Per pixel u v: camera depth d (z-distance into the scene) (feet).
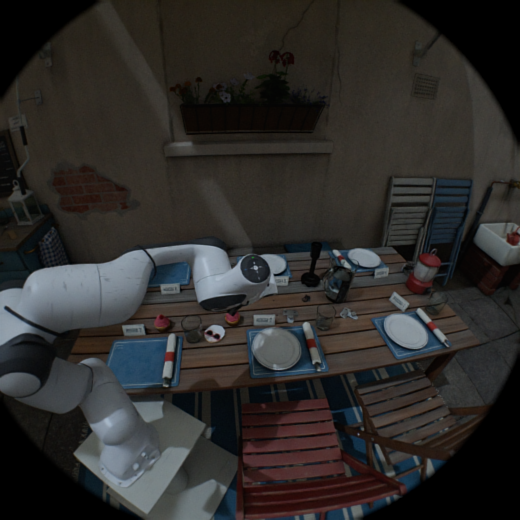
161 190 5.809
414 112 5.393
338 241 7.227
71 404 1.522
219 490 3.582
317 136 5.526
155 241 6.541
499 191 6.885
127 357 3.049
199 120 4.893
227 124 5.065
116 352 3.100
